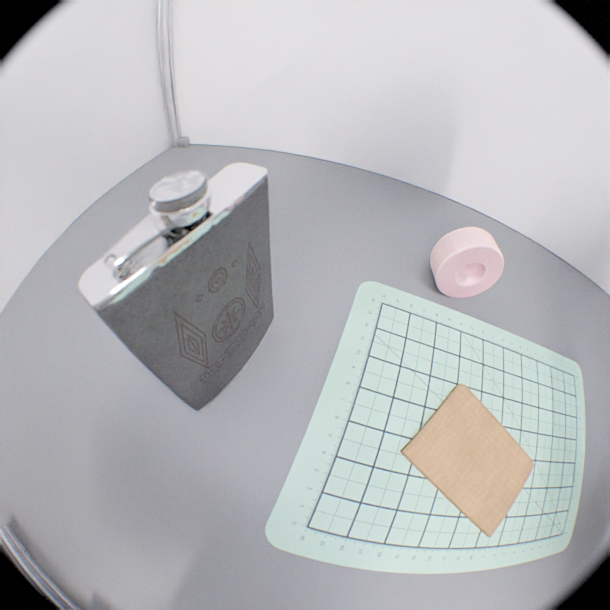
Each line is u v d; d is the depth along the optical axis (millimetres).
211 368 142
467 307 230
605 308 258
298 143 373
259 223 123
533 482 126
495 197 312
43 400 141
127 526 104
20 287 207
